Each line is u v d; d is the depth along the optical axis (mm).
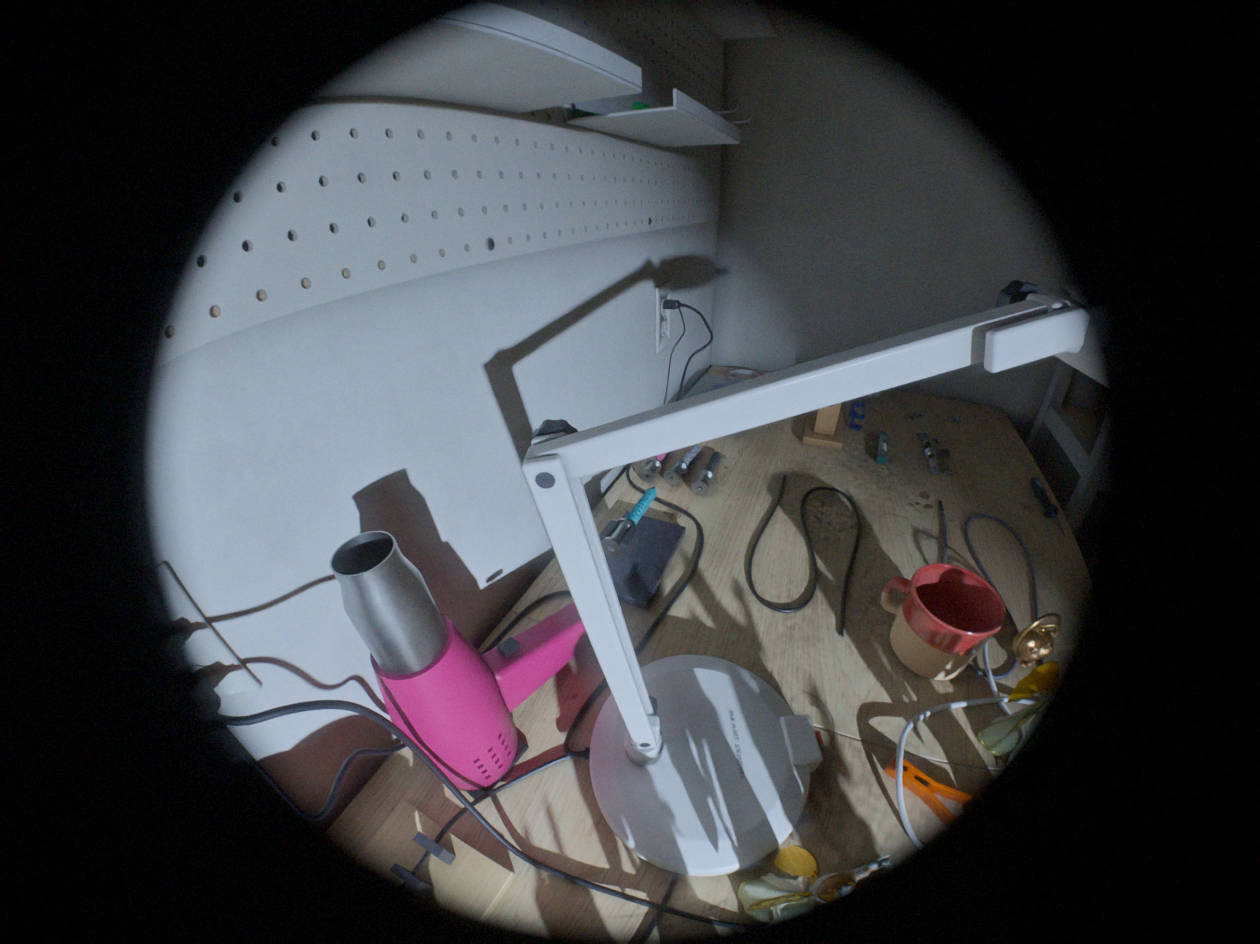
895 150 745
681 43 539
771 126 818
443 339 329
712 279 1005
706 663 386
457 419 361
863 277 896
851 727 347
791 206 885
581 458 167
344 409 265
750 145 854
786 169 851
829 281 931
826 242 893
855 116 743
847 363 147
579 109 363
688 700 353
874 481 660
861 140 763
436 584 375
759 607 467
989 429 793
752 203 915
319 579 268
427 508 349
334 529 273
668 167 591
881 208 812
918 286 855
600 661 232
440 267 284
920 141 715
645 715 269
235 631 217
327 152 193
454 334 338
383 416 294
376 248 237
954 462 697
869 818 281
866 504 612
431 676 241
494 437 409
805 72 735
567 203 398
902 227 813
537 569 533
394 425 304
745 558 532
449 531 378
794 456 732
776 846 261
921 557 515
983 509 586
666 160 580
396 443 308
